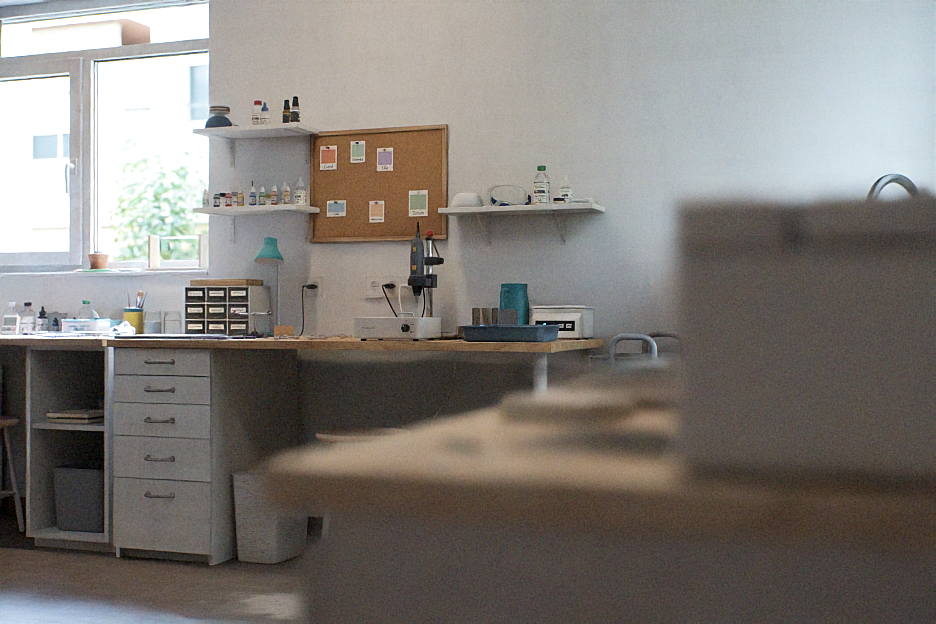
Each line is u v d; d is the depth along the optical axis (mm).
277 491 703
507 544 660
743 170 4049
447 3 4428
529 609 655
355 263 4557
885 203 601
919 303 594
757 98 4033
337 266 4584
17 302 5118
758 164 4031
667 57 4140
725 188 4070
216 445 4092
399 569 682
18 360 4991
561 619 649
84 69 5169
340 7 4582
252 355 4311
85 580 3841
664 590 629
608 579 640
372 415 4531
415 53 4472
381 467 688
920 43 3853
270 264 4482
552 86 4285
